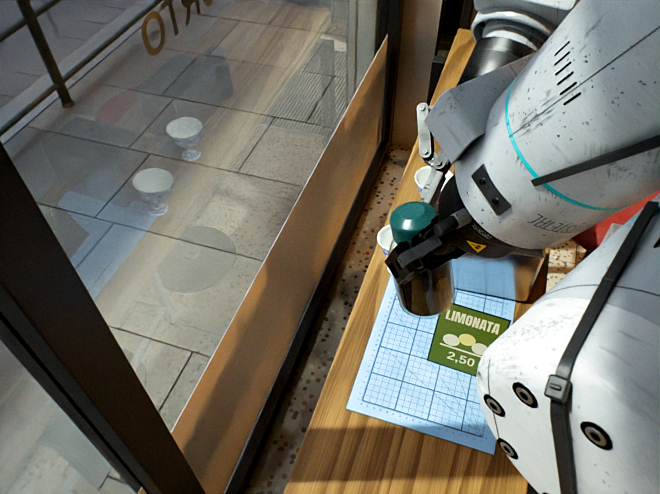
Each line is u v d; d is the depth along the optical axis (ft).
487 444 2.545
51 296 1.506
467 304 3.075
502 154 0.994
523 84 0.926
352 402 2.697
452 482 2.443
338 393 2.740
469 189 1.127
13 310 1.437
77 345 1.666
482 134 1.056
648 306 0.556
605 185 0.872
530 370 0.574
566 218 0.998
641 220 0.662
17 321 1.488
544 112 0.864
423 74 5.714
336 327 4.747
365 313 3.059
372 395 2.719
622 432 0.499
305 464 2.509
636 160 0.795
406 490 2.424
